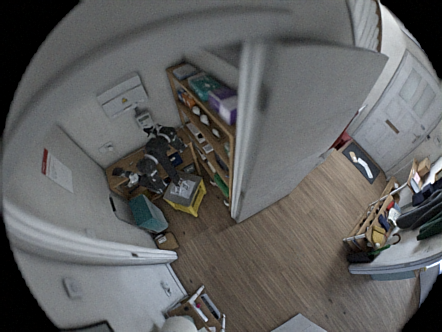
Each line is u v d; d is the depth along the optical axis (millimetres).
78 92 167
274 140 624
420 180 1408
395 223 1425
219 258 1817
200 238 1924
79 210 790
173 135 1177
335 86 501
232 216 1958
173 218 2033
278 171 1008
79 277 486
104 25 125
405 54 952
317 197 2172
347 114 815
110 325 426
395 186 2020
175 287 1489
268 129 534
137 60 196
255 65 384
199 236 1935
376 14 356
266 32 274
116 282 738
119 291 704
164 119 1575
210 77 937
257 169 791
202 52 908
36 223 288
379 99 1843
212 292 1631
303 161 1137
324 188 2236
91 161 1286
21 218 214
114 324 467
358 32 480
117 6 111
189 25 194
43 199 491
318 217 2038
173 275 1640
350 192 2202
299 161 1077
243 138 681
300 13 269
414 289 1232
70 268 464
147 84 1175
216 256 1828
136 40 169
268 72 382
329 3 253
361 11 321
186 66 1076
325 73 413
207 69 989
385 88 1630
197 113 1302
